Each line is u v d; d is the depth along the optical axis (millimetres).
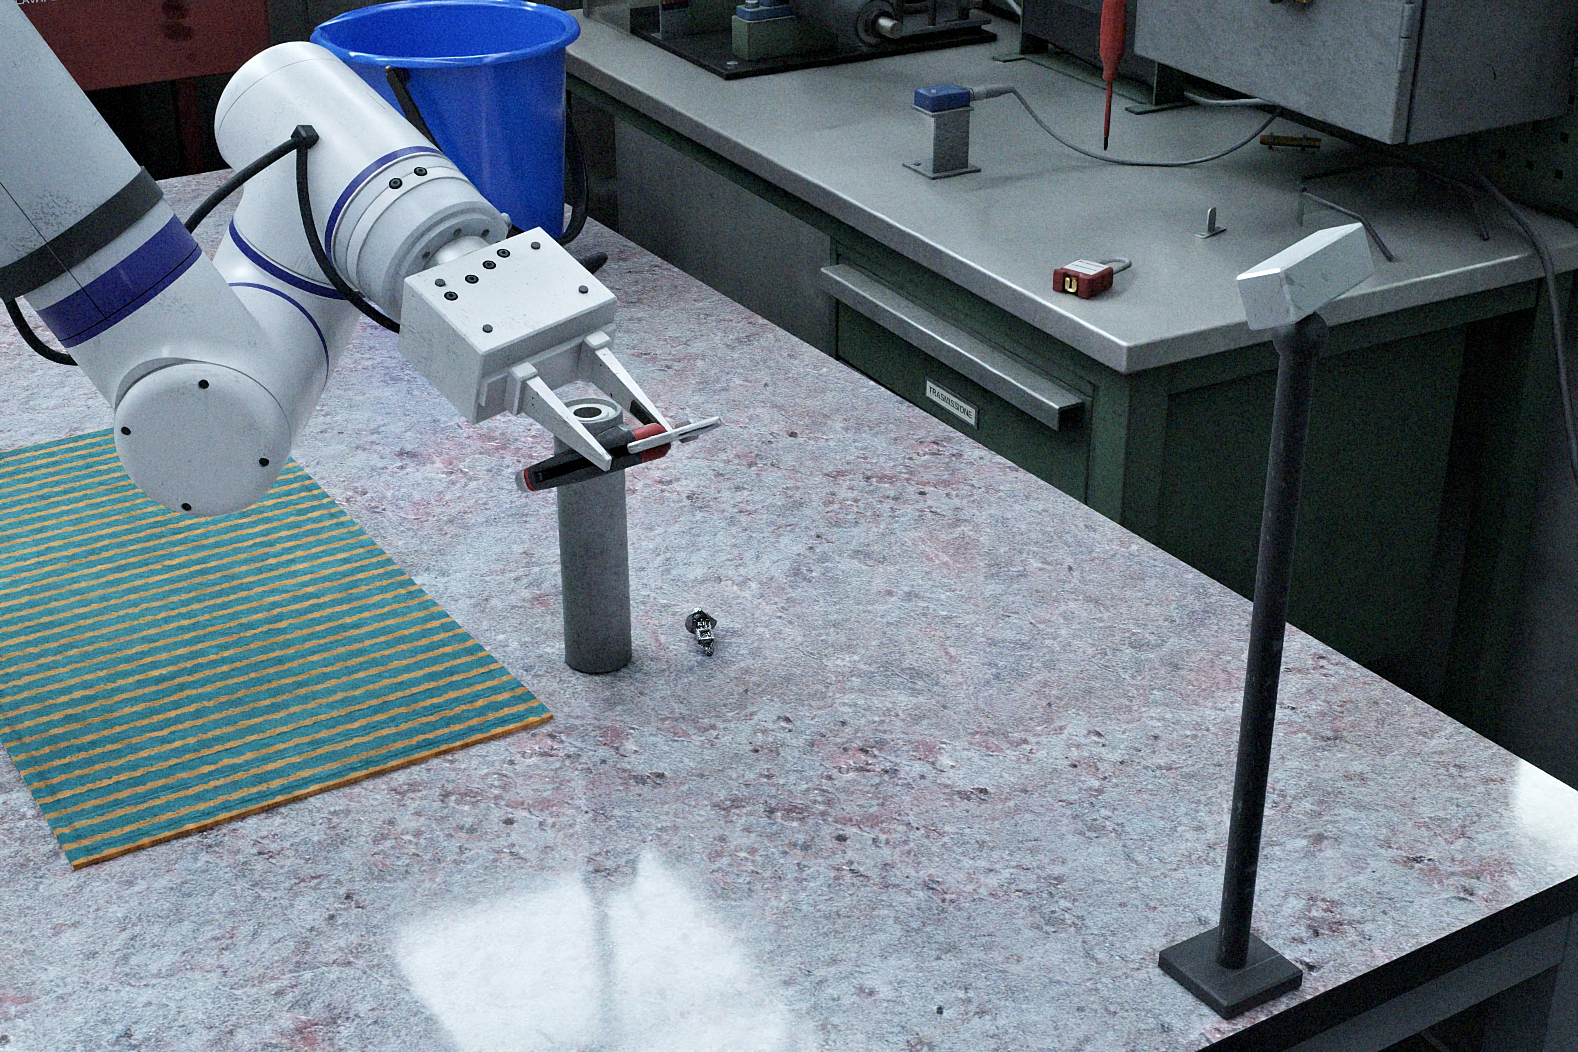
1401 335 2100
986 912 1332
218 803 1434
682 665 1603
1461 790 1452
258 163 1319
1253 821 1217
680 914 1331
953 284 2176
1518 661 2446
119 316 1233
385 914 1332
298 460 1928
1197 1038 1227
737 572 1735
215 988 1268
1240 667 1599
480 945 1304
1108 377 1974
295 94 1359
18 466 1909
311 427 1993
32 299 1242
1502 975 1384
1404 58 2011
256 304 1335
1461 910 1333
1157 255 2112
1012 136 2476
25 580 1716
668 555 1762
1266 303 1051
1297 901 1342
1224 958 1262
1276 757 1489
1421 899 1343
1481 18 2043
